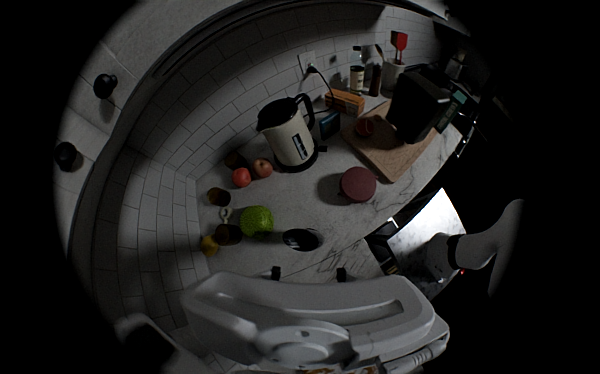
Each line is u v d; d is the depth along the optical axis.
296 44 0.318
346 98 0.444
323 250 0.336
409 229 0.336
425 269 0.246
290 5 0.151
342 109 0.492
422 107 0.184
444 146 0.289
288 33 0.273
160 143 0.376
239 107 0.457
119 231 0.160
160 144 0.379
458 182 0.737
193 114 0.379
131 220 0.219
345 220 0.349
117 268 0.100
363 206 0.346
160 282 0.204
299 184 0.442
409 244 0.315
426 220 0.316
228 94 0.391
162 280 0.215
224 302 0.064
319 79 0.483
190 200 0.547
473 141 0.682
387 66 0.368
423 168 0.308
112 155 0.140
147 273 0.183
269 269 0.136
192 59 0.226
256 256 0.388
